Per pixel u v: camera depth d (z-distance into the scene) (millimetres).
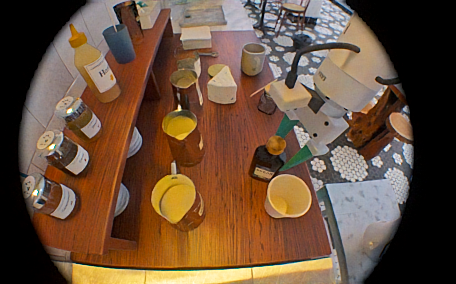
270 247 335
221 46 739
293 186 336
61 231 234
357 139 1499
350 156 1474
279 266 315
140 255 329
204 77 621
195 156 400
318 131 237
